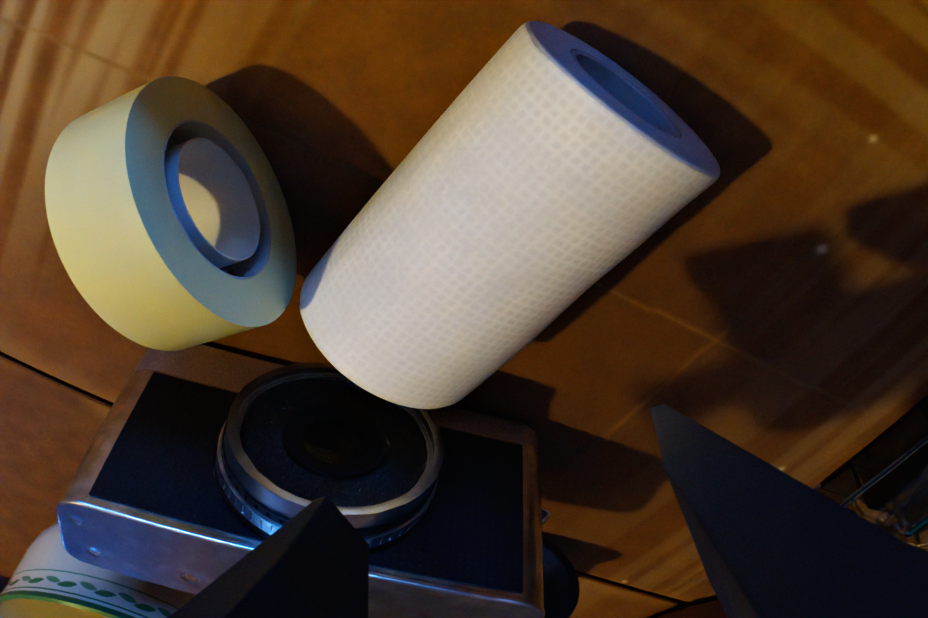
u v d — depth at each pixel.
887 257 0.176
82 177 0.118
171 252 0.121
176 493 0.156
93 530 0.151
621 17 0.144
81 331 0.200
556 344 0.197
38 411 0.222
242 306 0.137
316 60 0.151
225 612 0.061
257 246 0.149
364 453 0.166
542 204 0.122
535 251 0.127
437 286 0.133
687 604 0.281
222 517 0.155
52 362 0.208
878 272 0.179
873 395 0.206
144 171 0.119
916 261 0.177
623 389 0.206
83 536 0.154
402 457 0.168
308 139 0.163
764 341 0.194
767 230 0.173
